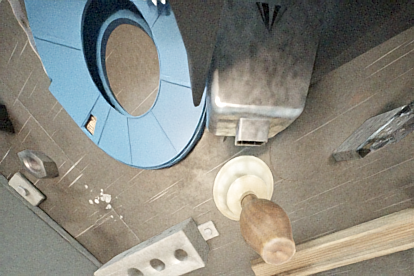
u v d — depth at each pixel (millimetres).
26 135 172
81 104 135
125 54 129
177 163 173
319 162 159
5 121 163
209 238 220
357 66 120
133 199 204
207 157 167
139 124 139
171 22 104
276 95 53
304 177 168
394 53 115
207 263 257
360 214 185
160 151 150
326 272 243
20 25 125
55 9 106
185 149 152
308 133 146
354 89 127
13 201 201
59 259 224
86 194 206
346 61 52
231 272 264
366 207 180
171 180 185
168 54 113
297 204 186
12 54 135
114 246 256
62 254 230
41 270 202
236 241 226
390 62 117
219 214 204
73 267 237
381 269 229
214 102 52
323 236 206
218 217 207
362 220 189
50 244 221
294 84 52
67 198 213
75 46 115
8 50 134
